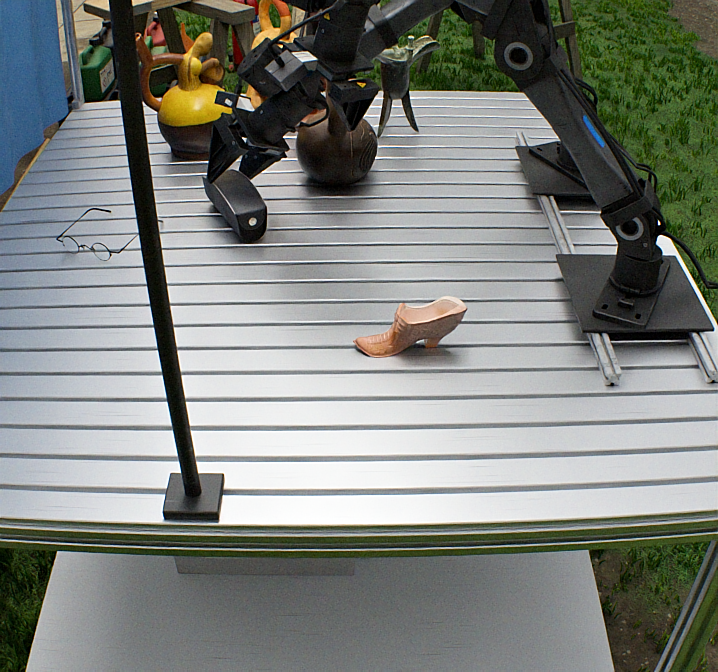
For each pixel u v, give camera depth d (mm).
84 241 1391
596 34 5016
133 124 678
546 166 1528
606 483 951
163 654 1437
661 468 963
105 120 1811
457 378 1100
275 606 1526
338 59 1183
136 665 1416
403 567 1596
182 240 1384
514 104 1838
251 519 917
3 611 1764
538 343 1159
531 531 913
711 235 3034
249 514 922
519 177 1550
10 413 1052
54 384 1098
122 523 912
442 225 1409
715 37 5153
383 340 1139
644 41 4931
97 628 1476
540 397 1079
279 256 1339
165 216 1454
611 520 911
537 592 1538
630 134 3758
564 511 917
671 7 5712
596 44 4845
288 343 1163
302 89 1320
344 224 1415
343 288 1266
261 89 1307
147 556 1616
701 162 3542
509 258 1327
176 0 2796
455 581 1566
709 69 4466
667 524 913
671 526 915
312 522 913
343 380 1100
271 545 948
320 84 1337
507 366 1118
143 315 1219
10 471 970
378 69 4354
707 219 3131
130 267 1330
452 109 1811
